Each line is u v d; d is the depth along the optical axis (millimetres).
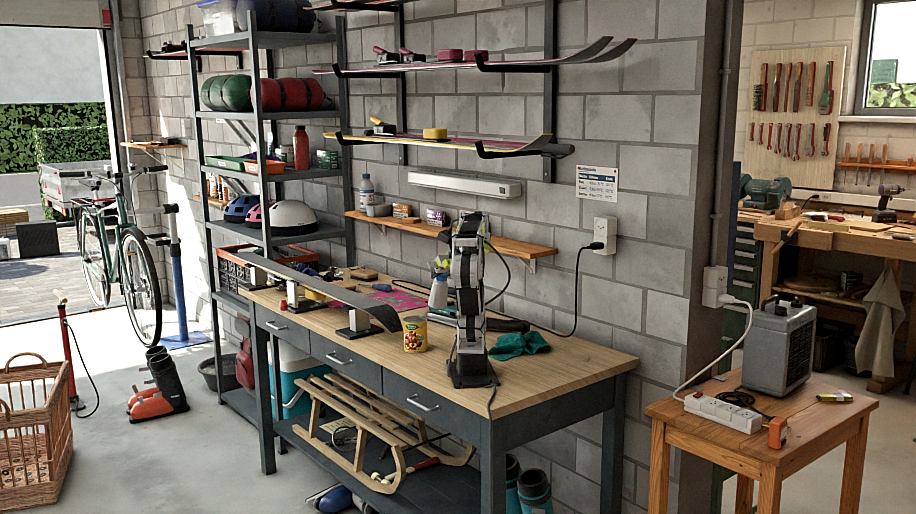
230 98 3442
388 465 2959
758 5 4985
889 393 4139
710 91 2038
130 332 5368
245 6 3220
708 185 2106
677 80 2065
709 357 2257
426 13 2897
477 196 2819
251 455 3521
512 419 2035
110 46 5522
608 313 2388
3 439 3478
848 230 4109
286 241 3394
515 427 2048
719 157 2091
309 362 3588
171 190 5646
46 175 8707
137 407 3874
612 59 2177
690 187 2084
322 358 2725
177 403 3961
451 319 2616
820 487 3177
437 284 2342
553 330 2556
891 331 4017
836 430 1955
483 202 2794
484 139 2738
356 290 3104
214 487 3238
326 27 3505
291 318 2804
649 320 2264
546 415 2120
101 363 4754
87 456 3531
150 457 3513
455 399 2043
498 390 2050
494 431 1988
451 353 2178
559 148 2260
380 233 3397
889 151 4482
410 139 2671
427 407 2222
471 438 2070
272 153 3971
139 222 5771
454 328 2591
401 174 3195
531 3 2456
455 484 2810
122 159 5702
